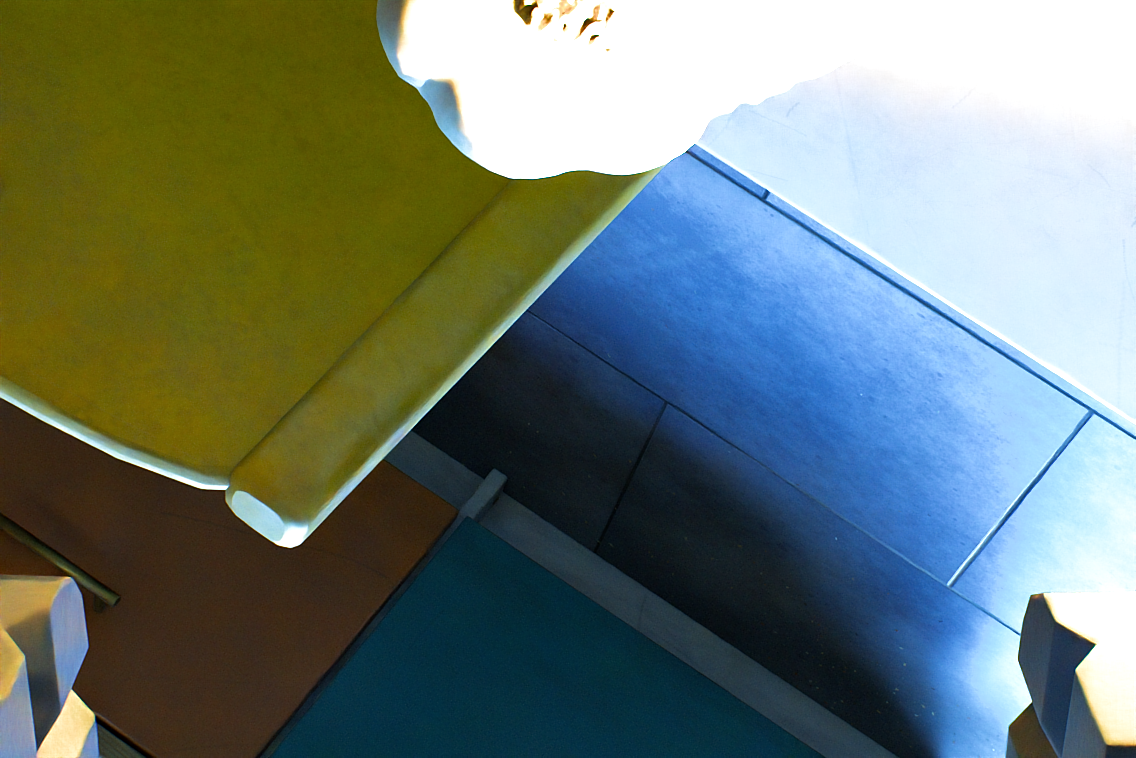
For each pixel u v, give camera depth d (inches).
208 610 71.37
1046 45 13.31
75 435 22.70
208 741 68.68
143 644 70.05
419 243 23.67
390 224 23.85
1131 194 13.78
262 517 22.18
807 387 65.01
